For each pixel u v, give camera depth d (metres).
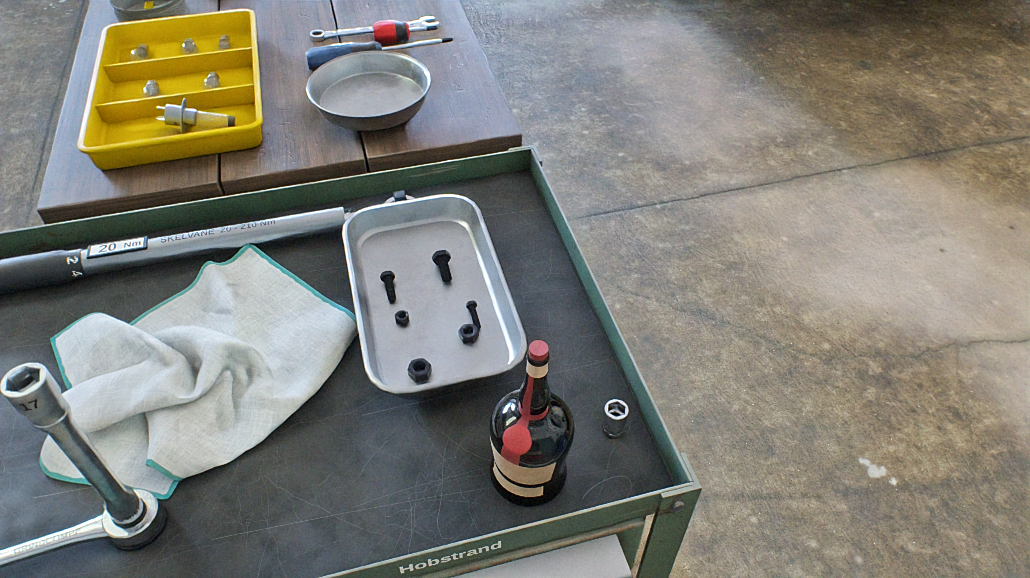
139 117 0.919
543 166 2.266
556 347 0.691
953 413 1.659
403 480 0.596
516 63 2.679
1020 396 1.692
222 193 0.858
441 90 0.976
